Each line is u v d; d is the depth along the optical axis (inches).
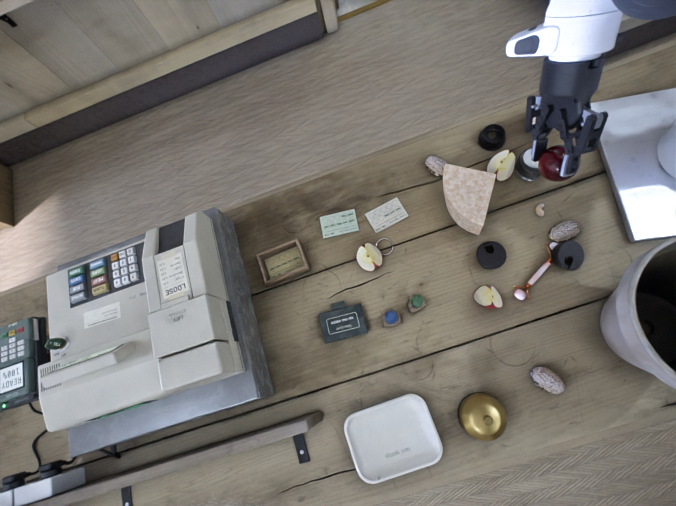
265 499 29.96
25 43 71.09
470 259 32.07
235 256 34.15
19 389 31.89
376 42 84.52
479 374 29.50
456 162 34.71
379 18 86.22
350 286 33.42
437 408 29.41
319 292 33.80
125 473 28.97
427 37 82.29
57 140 92.51
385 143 77.12
